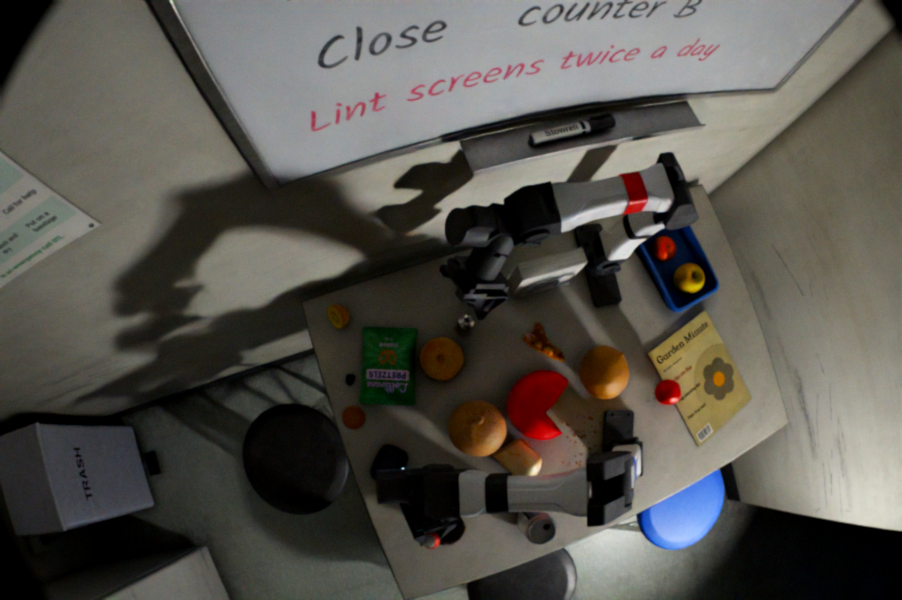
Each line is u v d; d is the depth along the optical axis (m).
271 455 1.188
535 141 0.592
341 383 0.978
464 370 1.004
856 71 0.631
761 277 1.242
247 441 1.196
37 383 0.815
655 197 0.634
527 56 0.464
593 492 0.629
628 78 0.560
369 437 0.957
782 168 1.008
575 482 0.574
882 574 1.612
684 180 0.692
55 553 1.045
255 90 0.371
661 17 0.433
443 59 0.431
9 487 0.859
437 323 1.021
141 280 0.637
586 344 1.036
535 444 0.980
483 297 0.775
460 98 0.511
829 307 0.975
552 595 1.154
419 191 0.746
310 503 1.169
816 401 1.090
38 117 0.247
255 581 1.486
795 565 1.628
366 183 0.658
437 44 0.405
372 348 0.964
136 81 0.292
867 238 0.782
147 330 0.846
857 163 0.742
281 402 1.661
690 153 0.952
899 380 0.745
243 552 1.510
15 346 0.587
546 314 1.044
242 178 0.518
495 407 0.933
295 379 1.684
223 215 0.579
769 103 0.767
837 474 1.010
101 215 0.434
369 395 0.953
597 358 0.935
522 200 0.668
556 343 1.031
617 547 1.626
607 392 0.929
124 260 0.555
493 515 0.939
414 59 0.417
